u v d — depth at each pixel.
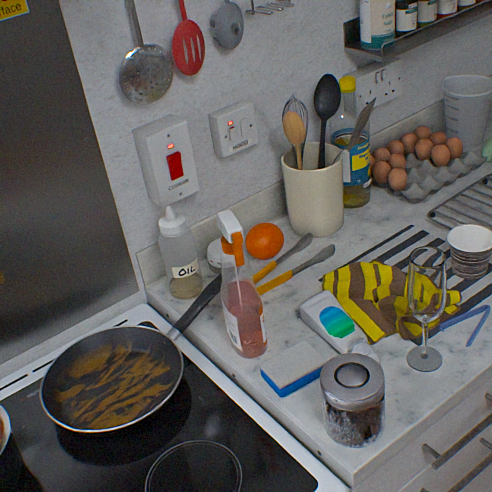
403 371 1.112
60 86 1.095
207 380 1.180
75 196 1.194
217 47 1.253
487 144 1.587
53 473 1.060
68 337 1.319
